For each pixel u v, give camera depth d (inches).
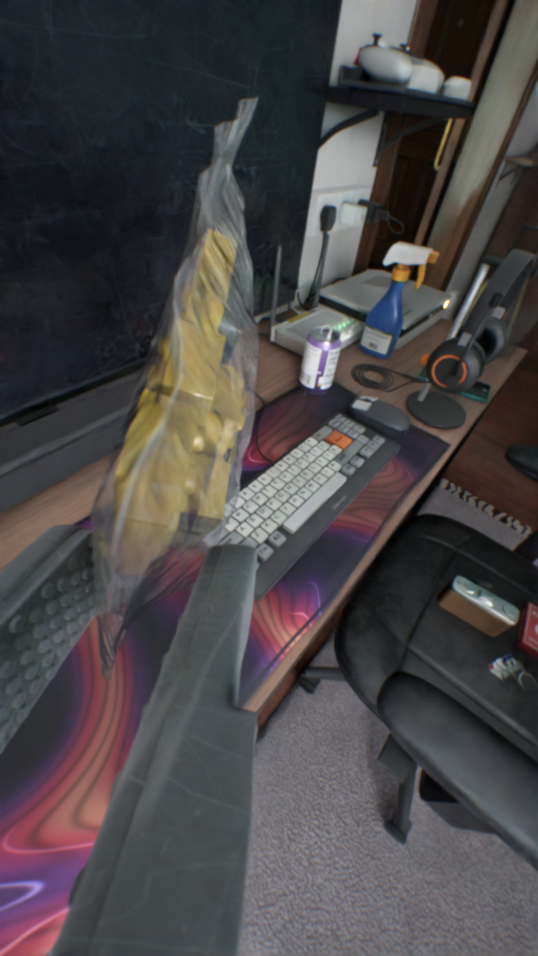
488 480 63.72
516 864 30.92
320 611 15.90
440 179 67.23
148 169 17.80
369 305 33.62
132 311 21.49
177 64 16.27
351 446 22.16
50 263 16.85
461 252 72.92
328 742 35.39
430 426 26.18
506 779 13.70
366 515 19.83
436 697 15.55
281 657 14.45
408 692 15.69
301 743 35.12
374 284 37.61
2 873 9.95
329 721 36.59
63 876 10.03
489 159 61.84
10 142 13.62
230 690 2.12
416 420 26.55
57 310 18.25
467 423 26.95
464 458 67.13
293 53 20.12
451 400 28.29
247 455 22.07
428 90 25.06
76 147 15.19
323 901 28.39
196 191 20.33
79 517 18.04
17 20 12.13
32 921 9.46
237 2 16.69
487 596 24.28
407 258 26.75
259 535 17.11
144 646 14.23
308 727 36.06
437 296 37.10
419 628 25.38
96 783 11.38
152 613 15.14
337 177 33.59
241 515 17.80
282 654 14.53
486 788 13.53
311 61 21.24
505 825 13.07
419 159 108.44
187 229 21.22
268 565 16.41
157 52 15.48
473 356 20.80
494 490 62.16
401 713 15.13
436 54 94.66
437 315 37.45
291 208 26.70
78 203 16.37
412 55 23.64
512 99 56.58
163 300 22.71
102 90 14.80
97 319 20.12
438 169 67.76
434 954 27.17
